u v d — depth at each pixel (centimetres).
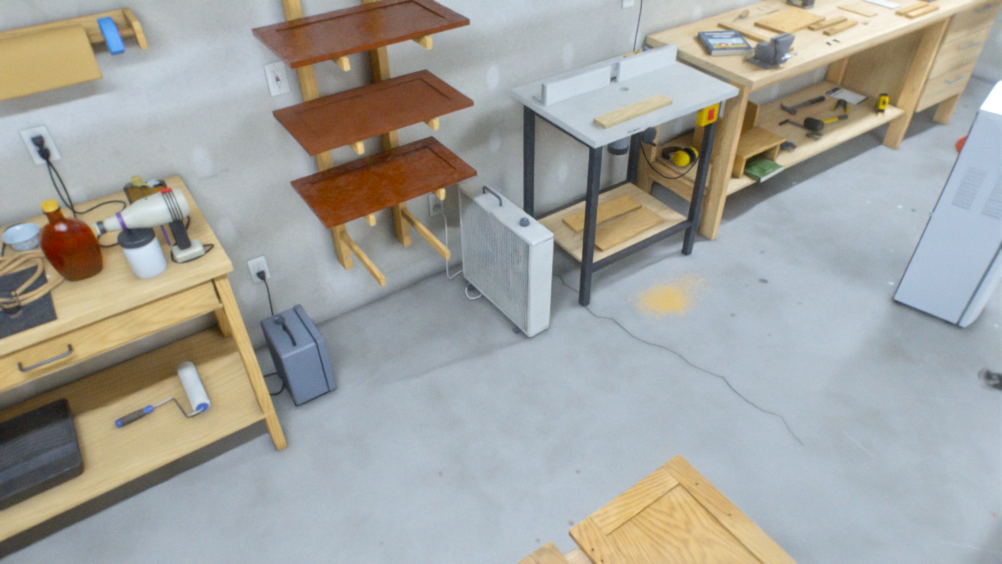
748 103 360.6
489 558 221.8
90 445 232.3
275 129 248.6
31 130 204.9
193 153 236.4
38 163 210.6
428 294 322.9
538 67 302.5
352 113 231.8
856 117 400.3
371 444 257.2
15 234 204.5
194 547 226.5
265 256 274.4
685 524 150.0
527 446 255.3
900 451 250.7
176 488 243.9
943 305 298.6
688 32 331.4
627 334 300.0
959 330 298.4
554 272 333.9
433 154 265.6
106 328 189.8
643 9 319.7
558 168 343.9
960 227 278.0
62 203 221.0
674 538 147.5
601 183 369.1
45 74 187.0
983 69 492.0
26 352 180.7
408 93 243.3
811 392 272.9
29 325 178.1
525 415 266.5
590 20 305.2
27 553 225.8
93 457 228.5
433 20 219.8
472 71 283.9
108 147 220.0
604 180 369.2
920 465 246.0
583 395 273.8
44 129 206.7
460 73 281.0
